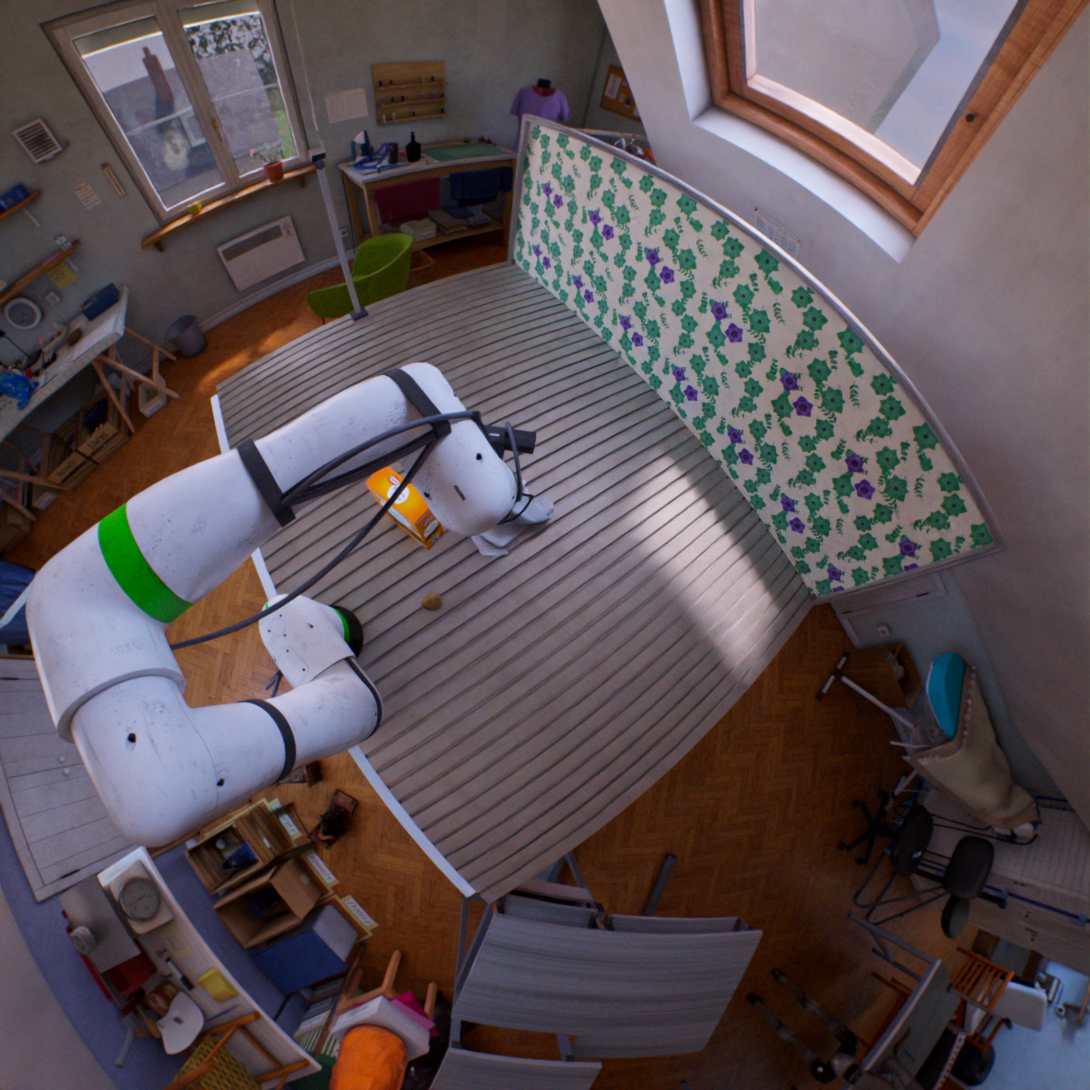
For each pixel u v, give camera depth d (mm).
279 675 512
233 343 1932
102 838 589
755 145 575
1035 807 743
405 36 931
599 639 872
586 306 1138
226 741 216
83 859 468
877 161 396
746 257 612
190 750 174
